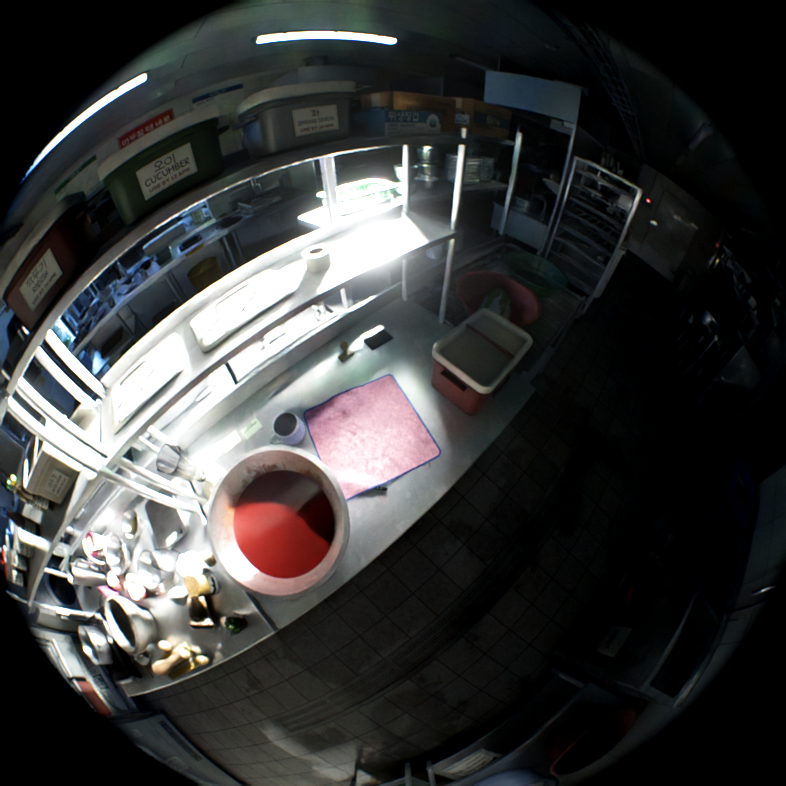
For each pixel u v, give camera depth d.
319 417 0.858
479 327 0.838
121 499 0.620
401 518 0.697
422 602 1.209
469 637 1.071
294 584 0.526
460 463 0.776
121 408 0.394
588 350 2.140
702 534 0.545
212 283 2.135
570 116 0.902
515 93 1.020
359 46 0.772
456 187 0.593
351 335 1.052
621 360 2.087
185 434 0.762
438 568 1.312
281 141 0.281
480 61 0.971
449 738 0.627
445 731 0.672
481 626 1.102
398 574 1.300
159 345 0.486
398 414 0.863
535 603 1.137
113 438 0.365
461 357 0.771
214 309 0.488
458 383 0.756
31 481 0.151
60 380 0.278
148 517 0.633
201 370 0.447
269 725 0.627
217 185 0.245
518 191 5.209
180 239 1.858
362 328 1.071
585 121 0.940
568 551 1.284
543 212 1.900
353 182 2.309
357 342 1.031
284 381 0.943
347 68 1.020
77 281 0.153
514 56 0.634
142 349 0.480
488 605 1.170
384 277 1.208
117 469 0.731
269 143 0.277
